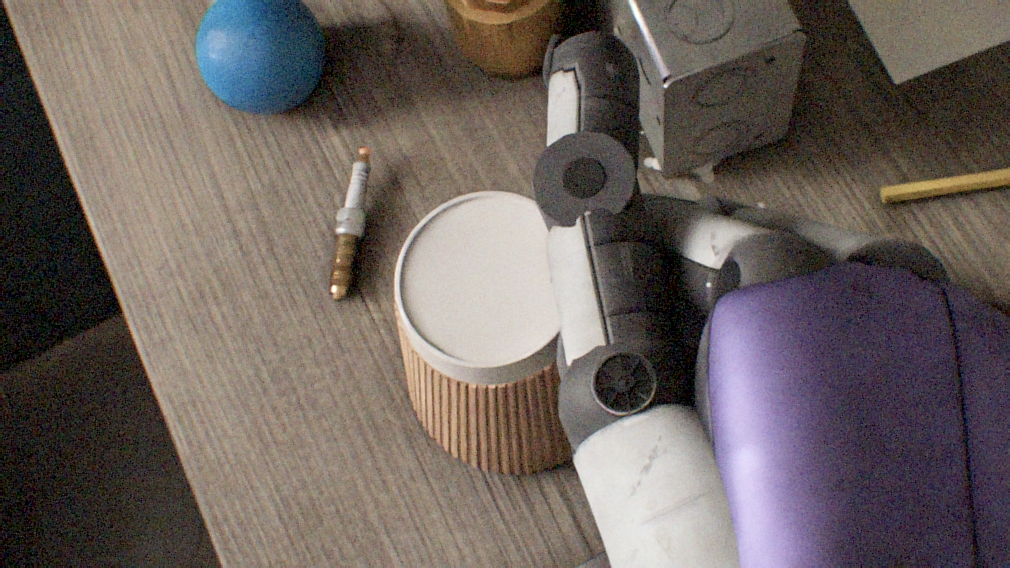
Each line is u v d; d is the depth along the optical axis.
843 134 0.604
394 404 0.576
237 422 0.580
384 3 0.658
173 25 0.665
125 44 0.664
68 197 1.339
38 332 1.542
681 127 0.559
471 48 0.608
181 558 1.473
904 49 0.617
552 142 0.354
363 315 0.593
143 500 1.504
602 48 0.358
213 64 0.594
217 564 1.467
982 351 0.312
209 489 0.569
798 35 0.520
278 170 0.627
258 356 0.591
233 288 0.605
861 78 0.614
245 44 0.586
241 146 0.634
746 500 0.287
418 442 0.568
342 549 0.553
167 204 0.626
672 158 0.584
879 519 0.281
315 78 0.613
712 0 0.530
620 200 0.338
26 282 1.438
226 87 0.597
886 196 0.582
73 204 1.354
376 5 0.658
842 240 0.343
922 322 0.307
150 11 0.670
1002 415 0.308
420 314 0.474
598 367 0.317
